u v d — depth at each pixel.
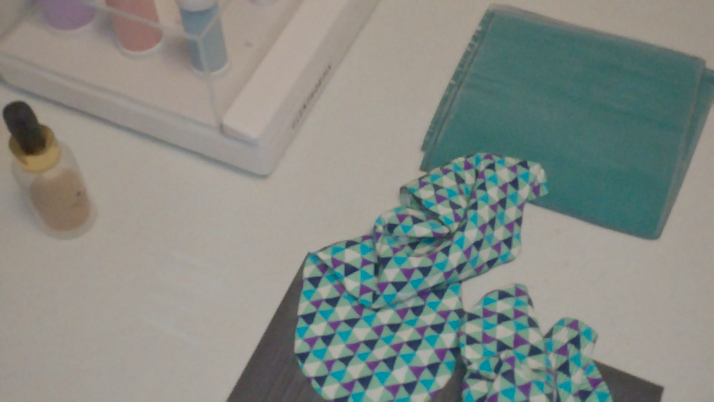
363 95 0.544
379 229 0.459
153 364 0.439
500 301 0.444
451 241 0.444
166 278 0.468
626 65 0.545
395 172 0.509
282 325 0.449
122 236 0.483
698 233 0.484
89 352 0.443
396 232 0.460
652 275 0.469
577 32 0.564
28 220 0.490
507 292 0.448
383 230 0.469
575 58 0.550
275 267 0.472
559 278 0.467
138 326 0.451
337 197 0.499
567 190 0.493
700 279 0.467
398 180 0.506
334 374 0.431
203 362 0.439
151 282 0.466
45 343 0.446
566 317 0.442
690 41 0.571
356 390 0.424
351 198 0.498
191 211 0.493
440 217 0.458
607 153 0.504
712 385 0.432
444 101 0.531
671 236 0.483
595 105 0.528
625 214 0.484
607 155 0.504
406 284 0.438
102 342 0.446
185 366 0.438
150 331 0.449
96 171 0.510
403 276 0.438
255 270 0.470
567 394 0.418
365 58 0.563
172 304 0.459
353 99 0.542
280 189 0.502
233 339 0.447
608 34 0.562
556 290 0.463
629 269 0.471
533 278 0.467
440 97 0.543
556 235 0.483
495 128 0.513
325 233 0.484
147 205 0.495
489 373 0.412
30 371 0.437
